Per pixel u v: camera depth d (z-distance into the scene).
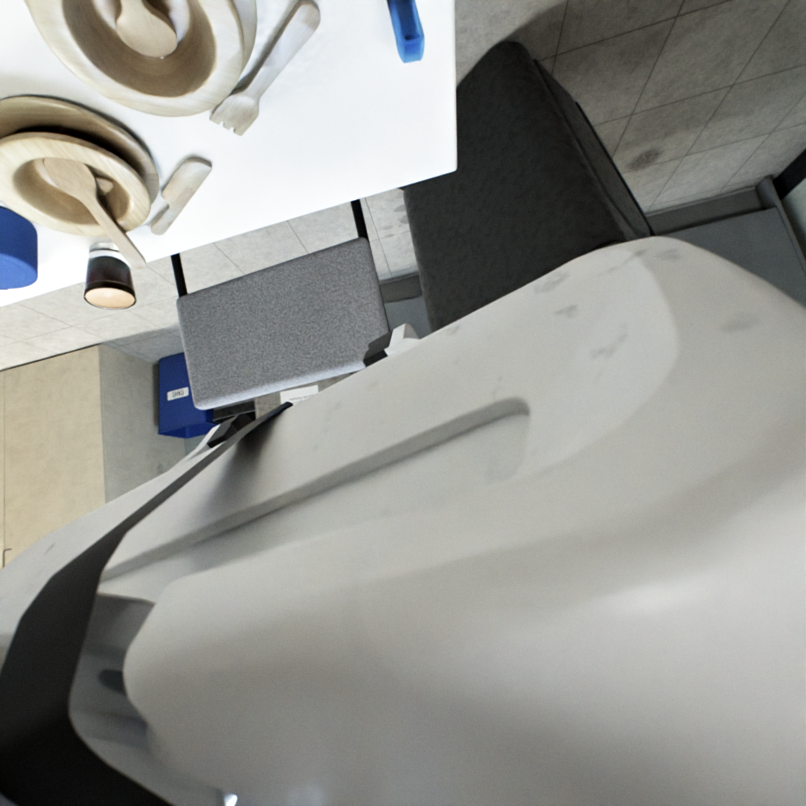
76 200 0.390
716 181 1.855
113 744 0.056
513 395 0.055
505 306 0.078
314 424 0.084
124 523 0.062
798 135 1.654
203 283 1.918
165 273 1.792
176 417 2.499
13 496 2.209
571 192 0.921
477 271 1.092
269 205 0.466
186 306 0.927
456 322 0.086
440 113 0.390
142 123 0.347
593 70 1.220
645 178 1.747
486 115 1.095
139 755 0.057
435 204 1.217
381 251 1.931
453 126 0.407
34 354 2.268
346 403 0.083
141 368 2.569
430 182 1.237
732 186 1.914
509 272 1.020
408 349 0.088
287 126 0.375
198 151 0.383
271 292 0.882
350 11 0.296
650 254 0.057
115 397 2.313
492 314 0.078
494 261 1.054
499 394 0.057
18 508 2.191
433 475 0.055
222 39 0.265
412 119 0.391
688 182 1.826
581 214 0.901
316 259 0.862
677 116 1.449
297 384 0.881
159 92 0.293
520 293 0.078
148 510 0.059
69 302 1.866
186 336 0.925
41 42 0.280
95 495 2.120
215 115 0.347
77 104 0.323
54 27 0.244
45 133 0.309
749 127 1.563
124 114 0.337
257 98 0.337
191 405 2.492
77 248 0.475
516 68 1.054
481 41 1.083
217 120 0.352
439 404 0.063
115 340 2.284
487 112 1.093
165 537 0.081
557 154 0.956
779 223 1.840
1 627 0.052
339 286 0.850
